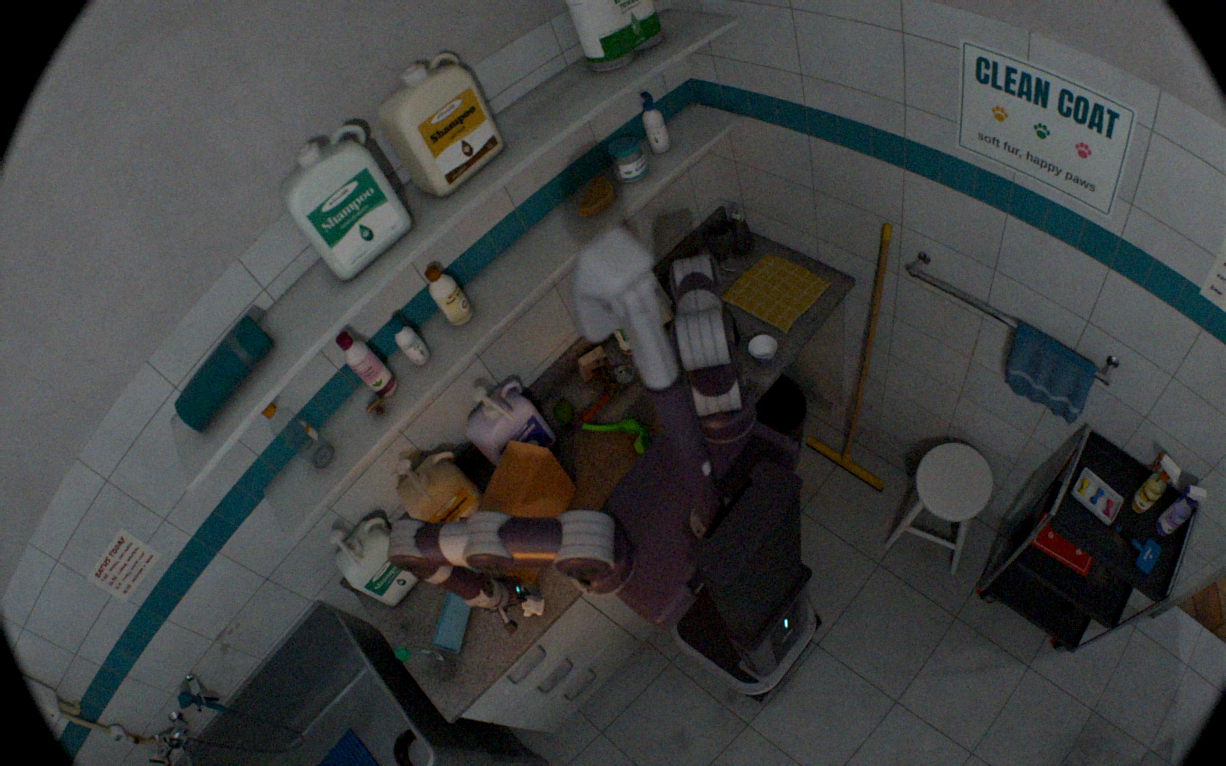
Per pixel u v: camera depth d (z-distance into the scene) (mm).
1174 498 1186
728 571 915
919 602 2043
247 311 1094
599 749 2056
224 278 1019
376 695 1816
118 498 989
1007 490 1967
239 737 1539
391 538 1021
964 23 909
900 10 1002
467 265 1478
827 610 2143
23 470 760
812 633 1956
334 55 960
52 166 612
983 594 1919
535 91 1317
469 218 1411
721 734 1982
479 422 1617
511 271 1478
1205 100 561
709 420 1132
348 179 952
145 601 1124
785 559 1131
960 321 1605
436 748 1375
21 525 777
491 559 963
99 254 777
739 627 1207
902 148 1317
